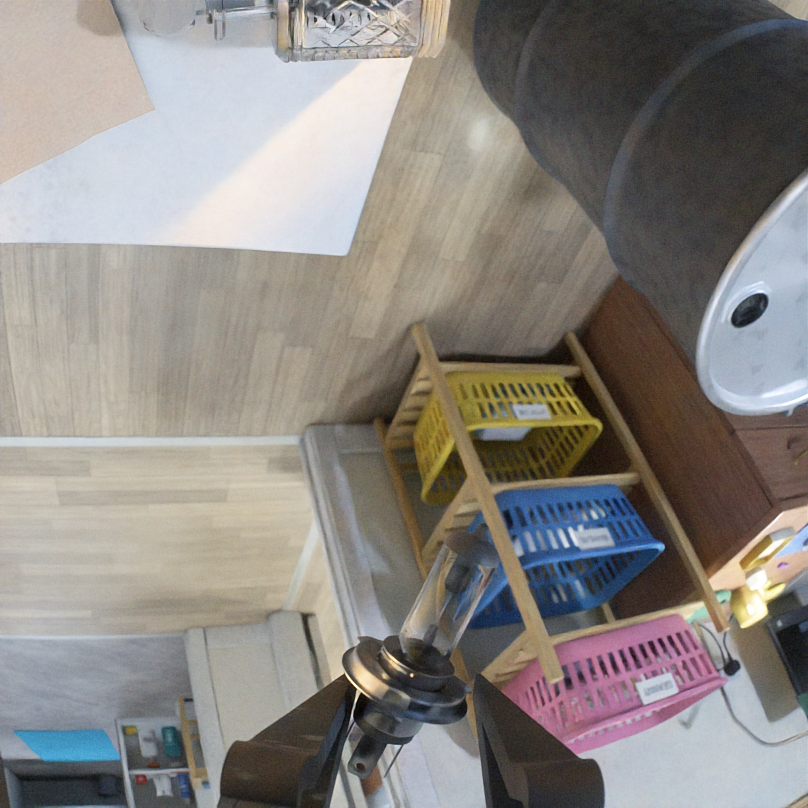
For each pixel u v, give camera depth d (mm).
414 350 1692
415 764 1259
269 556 2263
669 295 748
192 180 368
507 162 1341
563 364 1902
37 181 333
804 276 684
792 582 1703
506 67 1016
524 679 1252
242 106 343
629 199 772
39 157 317
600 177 827
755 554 1303
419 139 1249
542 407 1592
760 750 1487
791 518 1249
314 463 1733
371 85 355
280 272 1399
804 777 1451
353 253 1416
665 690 1154
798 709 1610
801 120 568
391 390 1783
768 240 621
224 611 2500
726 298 641
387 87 358
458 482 1742
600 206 859
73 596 2150
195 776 2875
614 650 1205
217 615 2513
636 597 1606
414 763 1260
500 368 1657
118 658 2626
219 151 359
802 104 575
